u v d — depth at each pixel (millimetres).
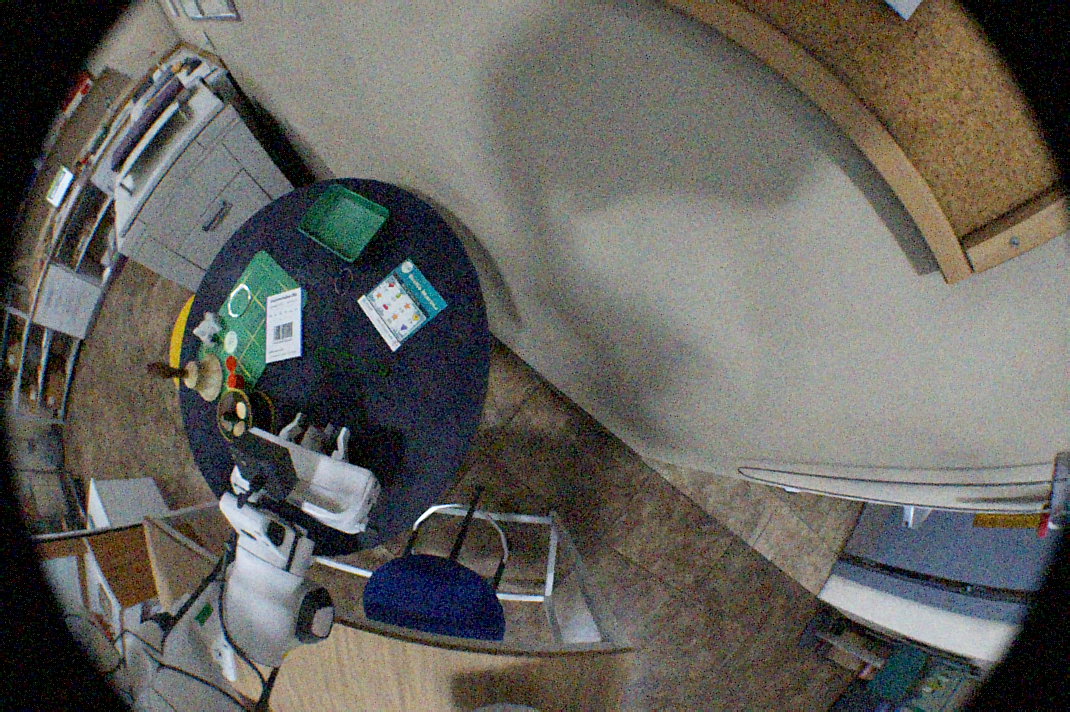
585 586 662
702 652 1299
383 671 354
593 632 1289
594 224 355
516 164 349
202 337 421
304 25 266
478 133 337
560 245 444
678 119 183
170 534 338
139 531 688
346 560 1235
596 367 785
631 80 177
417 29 220
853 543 1411
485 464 1386
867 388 226
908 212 96
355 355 458
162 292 1292
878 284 156
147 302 1260
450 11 186
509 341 1255
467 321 483
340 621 371
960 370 121
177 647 96
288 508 405
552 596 1309
